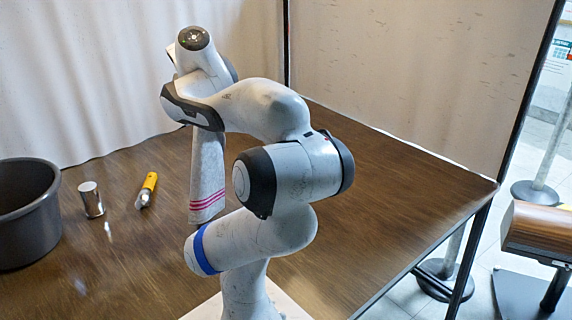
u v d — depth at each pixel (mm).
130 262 1372
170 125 2074
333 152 708
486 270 2514
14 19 1494
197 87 937
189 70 993
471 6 1570
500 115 1636
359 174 1787
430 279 2171
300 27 2257
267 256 798
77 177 1764
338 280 1309
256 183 634
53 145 1755
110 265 1362
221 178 1450
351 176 723
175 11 1865
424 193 1679
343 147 727
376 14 1873
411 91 1890
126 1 1721
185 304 1236
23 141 1657
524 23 1458
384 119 2071
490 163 1741
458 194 1675
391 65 1924
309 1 2148
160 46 1881
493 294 2369
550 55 3827
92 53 1709
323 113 2265
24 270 1346
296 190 663
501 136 1665
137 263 1368
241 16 2117
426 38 1748
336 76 2199
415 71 1838
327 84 2266
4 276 1327
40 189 1478
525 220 1989
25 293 1272
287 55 2395
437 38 1714
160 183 1730
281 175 647
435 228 1510
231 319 1058
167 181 1741
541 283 2376
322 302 1242
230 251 860
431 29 1719
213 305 1215
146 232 1488
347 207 1603
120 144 1947
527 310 2227
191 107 850
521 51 1498
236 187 662
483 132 1709
